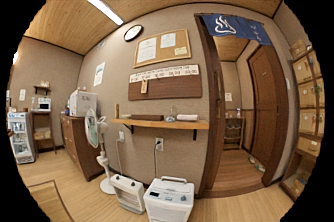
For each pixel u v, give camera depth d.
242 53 1.308
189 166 0.640
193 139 0.637
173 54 0.697
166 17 0.742
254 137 1.141
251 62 1.101
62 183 0.305
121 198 0.487
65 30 0.480
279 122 0.411
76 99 0.655
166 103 0.718
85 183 0.543
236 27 0.450
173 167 0.684
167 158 0.704
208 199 0.533
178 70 0.673
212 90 0.596
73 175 0.551
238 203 0.330
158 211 0.284
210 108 0.600
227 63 1.864
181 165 0.662
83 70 1.401
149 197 0.312
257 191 0.327
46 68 0.575
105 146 0.990
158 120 0.587
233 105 1.832
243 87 1.599
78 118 0.662
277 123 0.451
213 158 0.696
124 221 0.272
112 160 0.949
